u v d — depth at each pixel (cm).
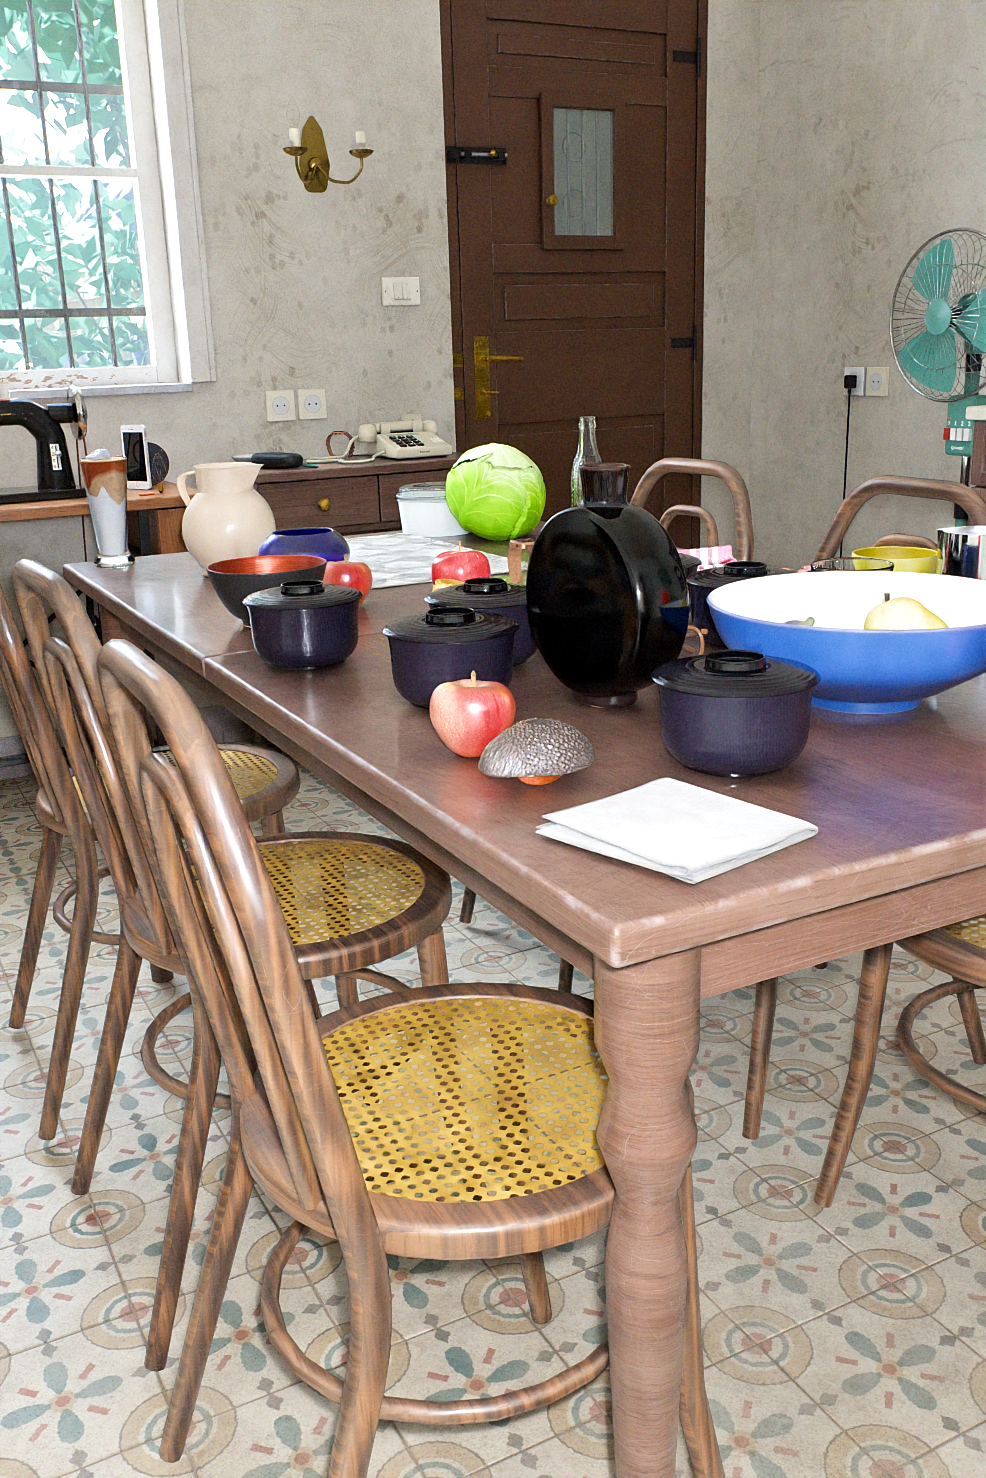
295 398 370.4
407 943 148.3
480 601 132.8
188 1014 225.9
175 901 109.8
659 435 431.2
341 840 175.6
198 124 341.2
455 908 264.9
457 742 106.5
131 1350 149.6
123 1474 133.0
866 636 105.8
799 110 401.1
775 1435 134.9
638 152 402.5
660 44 397.9
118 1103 199.5
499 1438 135.8
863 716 116.1
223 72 340.9
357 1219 92.7
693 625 144.7
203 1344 129.3
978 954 136.7
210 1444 136.3
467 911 254.0
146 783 102.2
